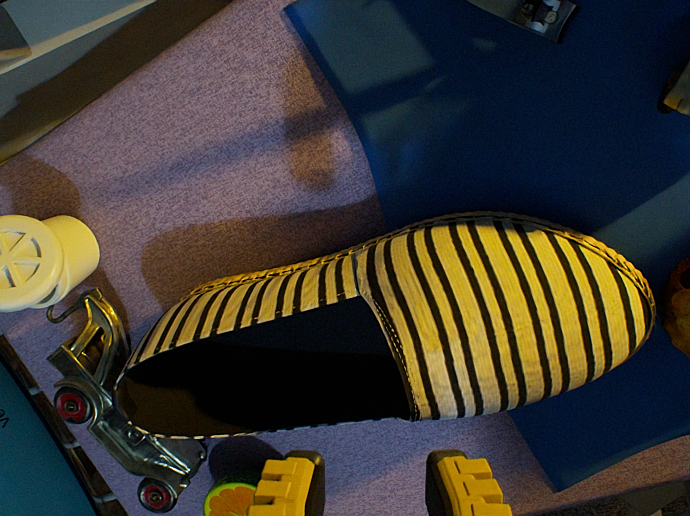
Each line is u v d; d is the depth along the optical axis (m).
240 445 0.435
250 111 0.352
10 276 0.356
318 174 0.354
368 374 0.360
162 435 0.343
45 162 0.402
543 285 0.289
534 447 0.372
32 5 0.401
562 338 0.287
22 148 0.636
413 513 0.414
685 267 0.308
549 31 0.288
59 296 0.384
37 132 0.604
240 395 0.383
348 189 0.352
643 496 0.969
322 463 0.229
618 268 0.299
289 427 0.336
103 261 0.415
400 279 0.299
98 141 0.386
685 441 0.346
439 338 0.285
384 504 0.418
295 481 0.217
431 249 0.303
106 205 0.400
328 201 0.357
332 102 0.338
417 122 0.328
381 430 0.399
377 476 0.412
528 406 0.364
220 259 0.390
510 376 0.288
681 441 0.347
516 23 0.292
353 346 0.360
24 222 0.366
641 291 0.298
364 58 0.324
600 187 0.314
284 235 0.372
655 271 0.320
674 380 0.336
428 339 0.285
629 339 0.296
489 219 0.311
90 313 0.404
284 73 0.340
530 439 0.371
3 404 0.476
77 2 0.409
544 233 0.304
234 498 0.412
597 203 0.317
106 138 0.383
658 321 0.328
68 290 0.388
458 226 0.311
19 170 0.409
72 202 0.406
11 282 0.355
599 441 0.360
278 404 0.361
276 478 0.221
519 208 0.329
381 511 0.421
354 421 0.332
